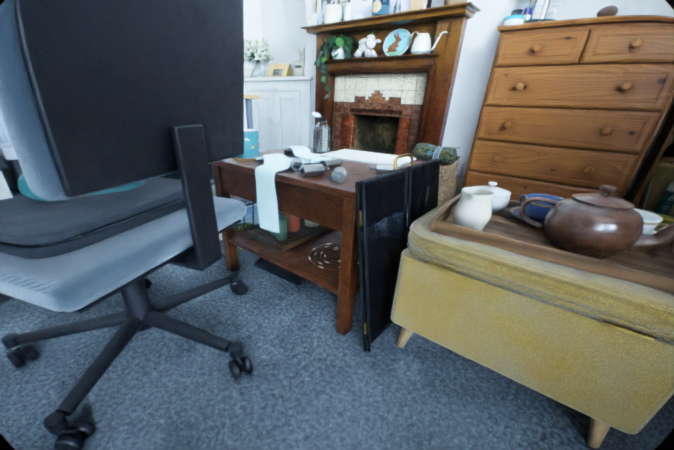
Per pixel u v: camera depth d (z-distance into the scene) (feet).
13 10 0.932
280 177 2.657
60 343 2.684
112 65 1.244
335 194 2.332
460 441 2.016
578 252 1.813
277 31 9.932
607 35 4.466
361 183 2.133
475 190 2.214
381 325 2.815
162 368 2.475
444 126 6.917
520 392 2.378
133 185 2.120
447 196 6.300
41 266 1.524
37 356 2.471
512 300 1.900
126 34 1.261
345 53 7.581
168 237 1.925
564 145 5.217
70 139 1.176
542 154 5.444
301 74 9.063
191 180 1.713
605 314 1.604
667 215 5.395
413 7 6.225
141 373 2.424
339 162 2.907
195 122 1.755
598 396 1.781
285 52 10.023
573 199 1.845
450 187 6.346
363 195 2.155
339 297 2.737
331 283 2.837
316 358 2.628
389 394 2.325
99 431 1.994
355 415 2.160
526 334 1.919
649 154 5.563
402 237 2.799
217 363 2.541
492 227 2.256
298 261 3.201
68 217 1.751
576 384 1.836
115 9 1.195
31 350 2.441
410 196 2.744
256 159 3.165
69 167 1.201
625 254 1.904
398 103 7.446
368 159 3.356
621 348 1.626
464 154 6.942
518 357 2.006
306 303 3.338
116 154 1.366
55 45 1.049
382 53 7.260
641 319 1.515
